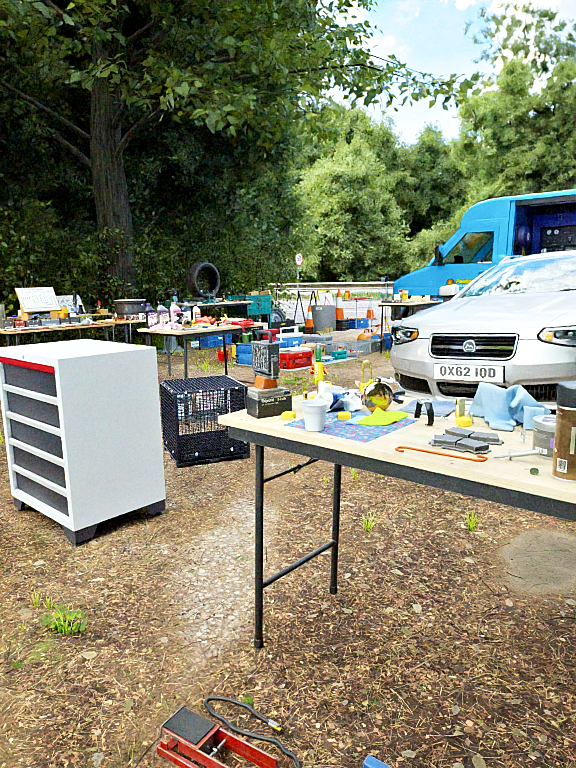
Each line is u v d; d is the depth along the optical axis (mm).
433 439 1406
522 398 1549
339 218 37908
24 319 6333
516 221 10208
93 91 9626
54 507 2812
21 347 2971
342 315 13318
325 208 37674
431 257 36893
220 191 13257
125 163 12393
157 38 9699
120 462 2794
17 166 11109
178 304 10250
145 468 2909
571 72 31929
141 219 13190
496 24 39404
